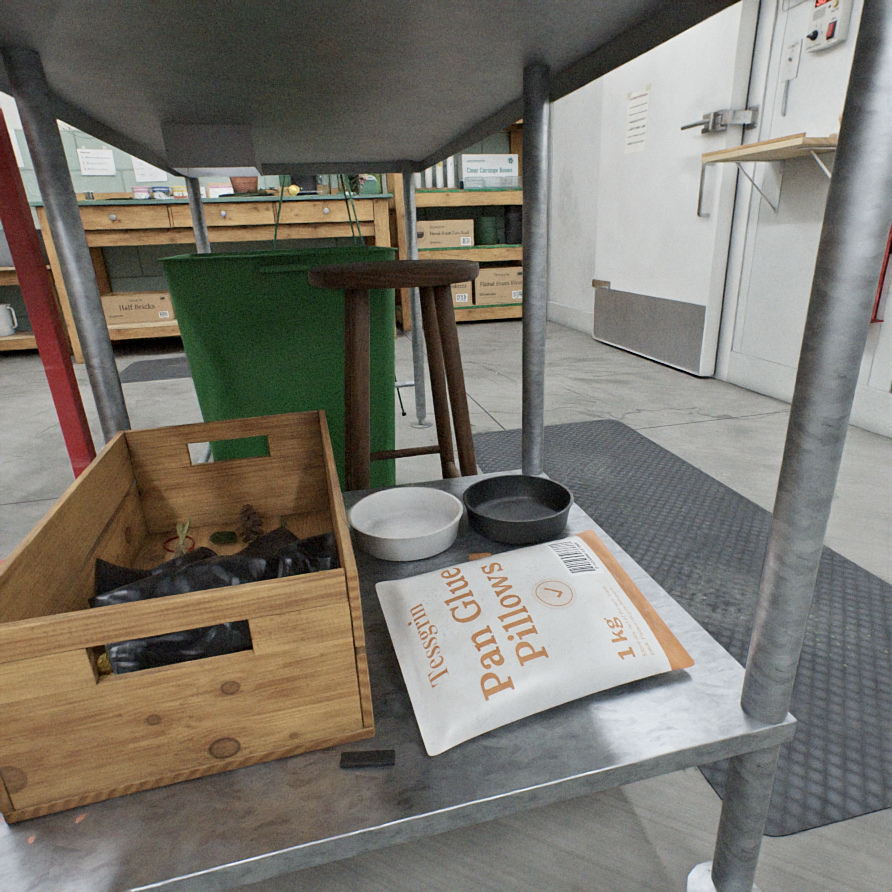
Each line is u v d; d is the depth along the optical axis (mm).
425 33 675
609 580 622
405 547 769
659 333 2914
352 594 456
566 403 2369
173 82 847
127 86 862
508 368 2993
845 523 1363
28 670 410
